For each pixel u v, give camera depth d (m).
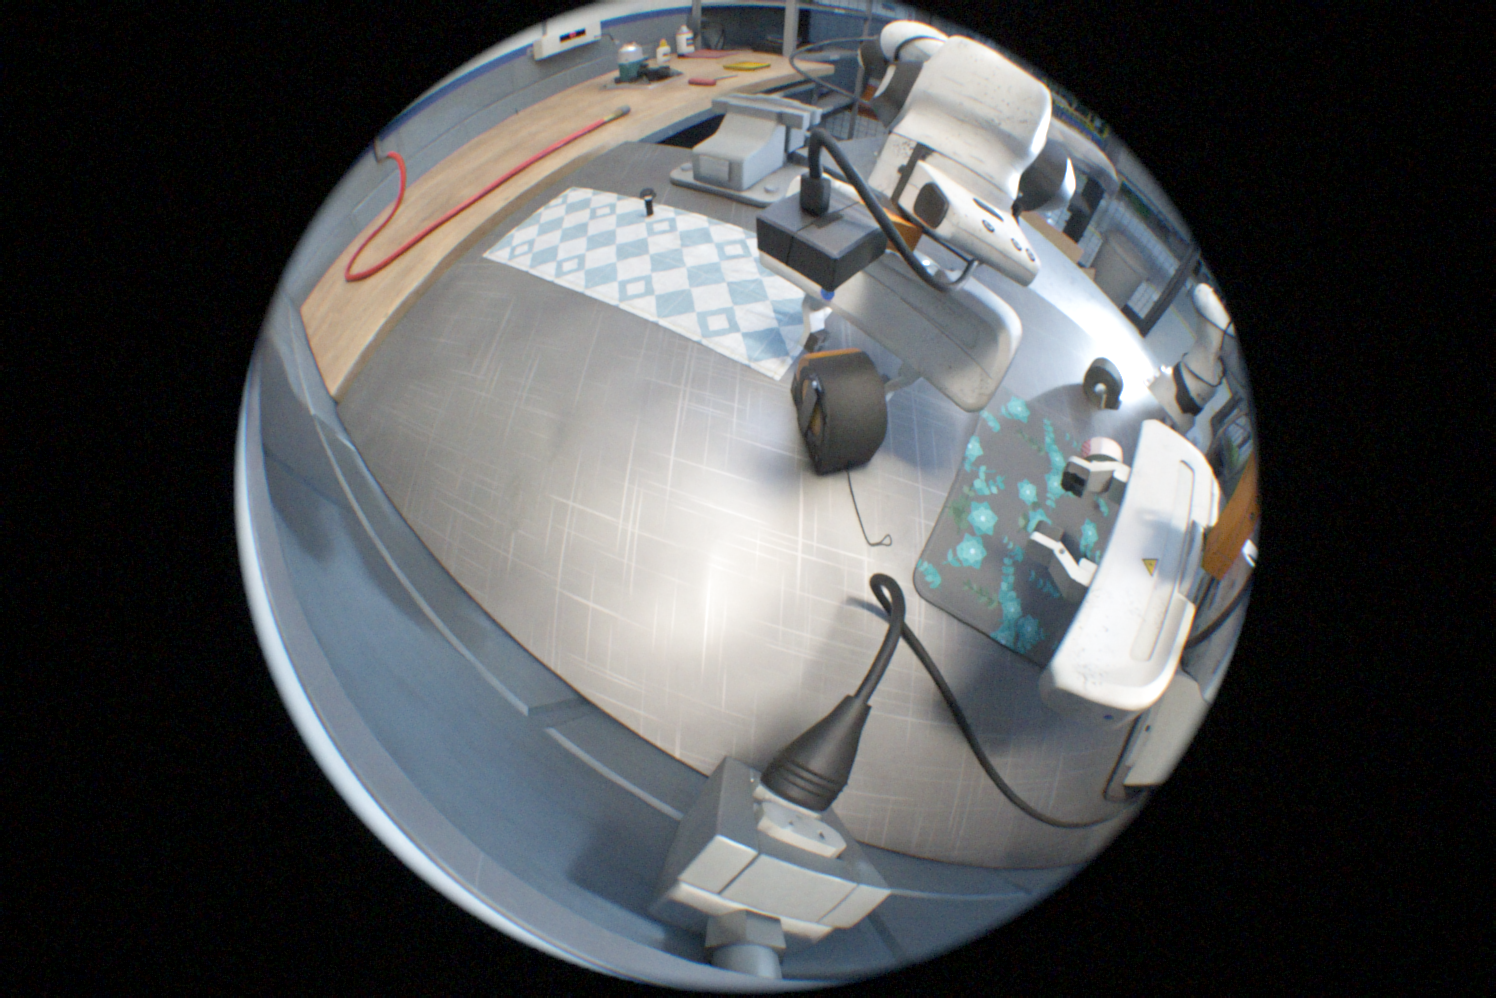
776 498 0.352
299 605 0.061
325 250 0.482
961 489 0.355
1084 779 0.250
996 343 0.230
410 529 0.338
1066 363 0.419
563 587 0.323
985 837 0.241
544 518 0.342
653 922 0.075
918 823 0.256
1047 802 0.247
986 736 0.282
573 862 0.092
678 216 0.477
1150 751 0.220
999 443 0.372
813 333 0.331
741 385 0.388
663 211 0.482
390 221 0.569
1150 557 0.147
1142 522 0.161
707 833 0.099
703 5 0.723
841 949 0.078
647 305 0.419
